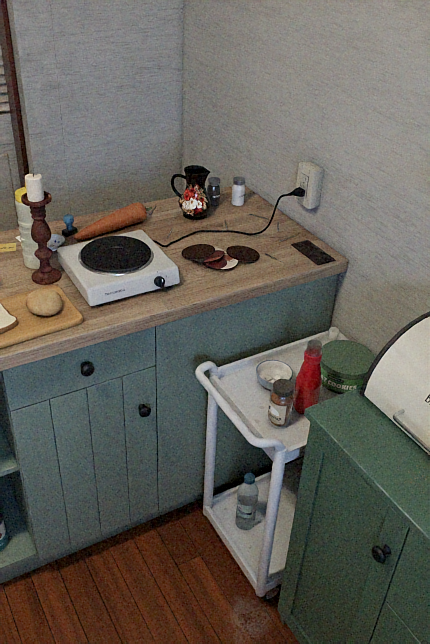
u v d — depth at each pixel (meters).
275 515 1.648
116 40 2.232
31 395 1.558
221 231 1.934
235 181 2.045
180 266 1.766
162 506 2.065
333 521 1.458
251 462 2.187
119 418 1.753
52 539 1.880
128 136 2.446
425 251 1.574
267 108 1.998
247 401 1.689
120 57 2.271
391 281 1.709
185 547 2.094
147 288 1.633
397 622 1.320
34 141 2.276
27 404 1.567
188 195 1.956
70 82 2.230
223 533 1.969
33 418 1.600
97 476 1.833
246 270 1.763
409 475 1.257
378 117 1.595
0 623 1.862
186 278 1.717
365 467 1.269
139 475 1.925
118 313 1.573
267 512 1.649
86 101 2.293
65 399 1.620
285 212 2.061
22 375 1.513
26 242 1.675
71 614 1.893
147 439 1.857
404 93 1.502
